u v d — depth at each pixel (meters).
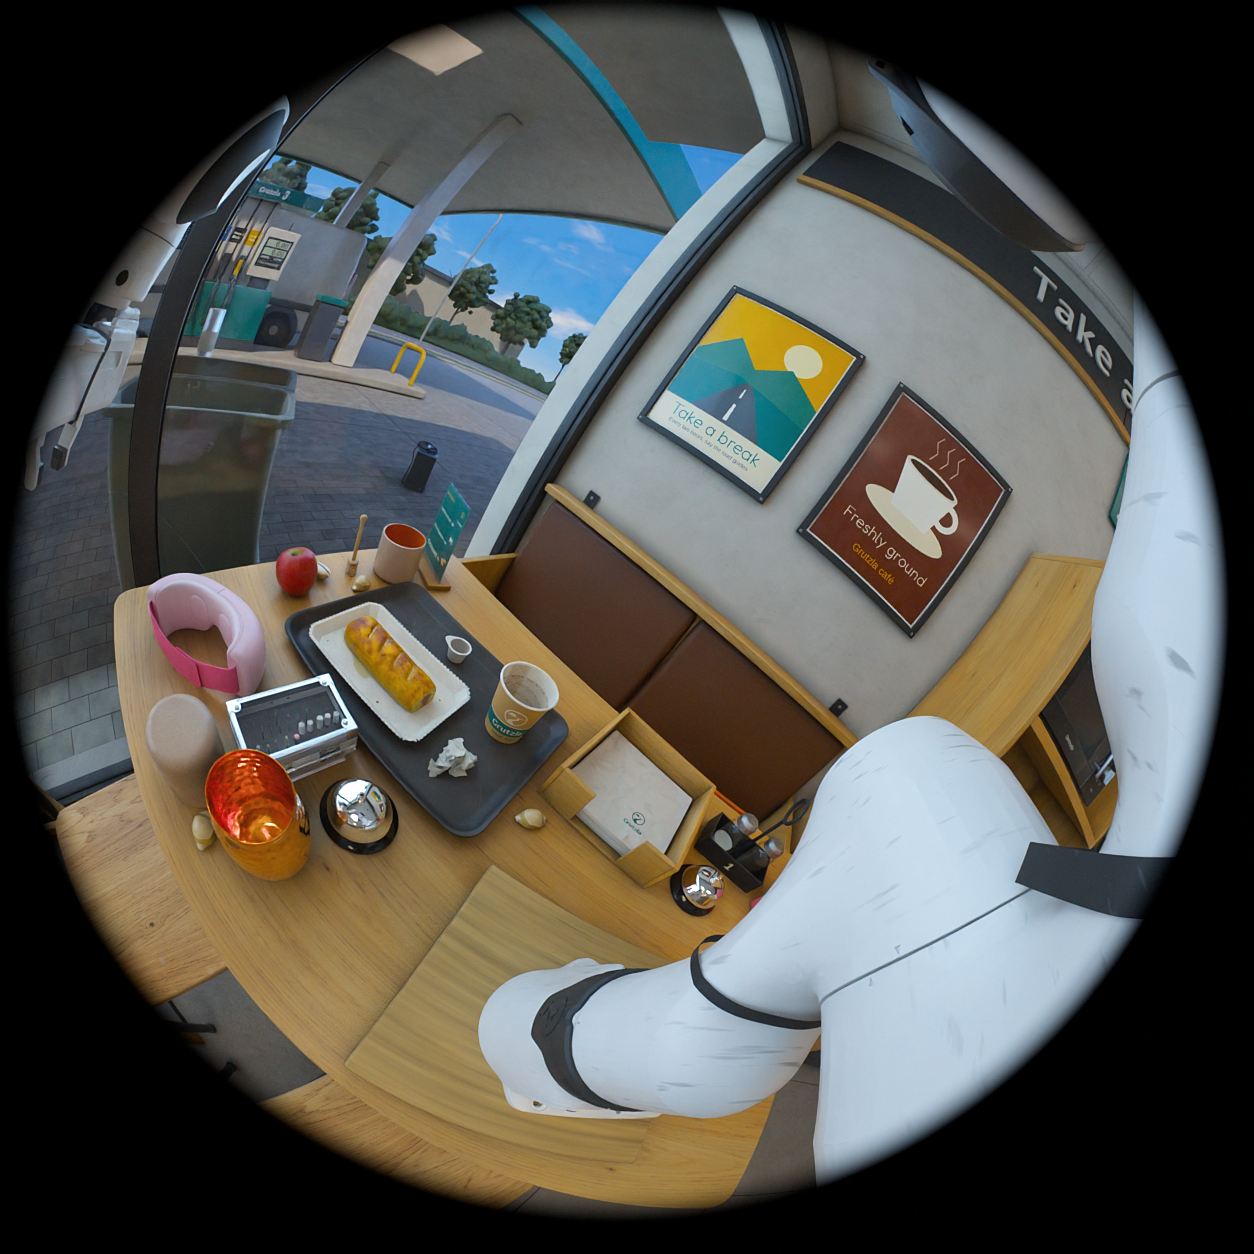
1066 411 0.419
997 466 0.606
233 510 0.528
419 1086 0.086
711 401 0.913
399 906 0.236
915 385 0.671
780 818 0.910
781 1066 0.069
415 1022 0.141
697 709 1.021
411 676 0.419
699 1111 0.054
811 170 0.531
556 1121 0.095
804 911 0.100
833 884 0.098
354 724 0.305
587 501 1.126
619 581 1.071
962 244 0.404
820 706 0.906
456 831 0.322
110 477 0.209
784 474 0.880
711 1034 0.085
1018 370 0.484
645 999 0.118
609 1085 0.082
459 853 0.320
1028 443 0.534
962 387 0.603
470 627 0.624
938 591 0.746
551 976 0.217
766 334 0.805
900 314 0.626
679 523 1.029
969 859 0.061
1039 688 0.394
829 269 0.674
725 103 0.526
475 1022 0.167
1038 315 0.351
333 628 0.425
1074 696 0.341
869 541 0.812
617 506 1.096
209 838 0.146
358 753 0.335
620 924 0.339
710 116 0.664
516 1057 0.129
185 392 0.364
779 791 0.952
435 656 0.519
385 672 0.406
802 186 0.587
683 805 0.523
